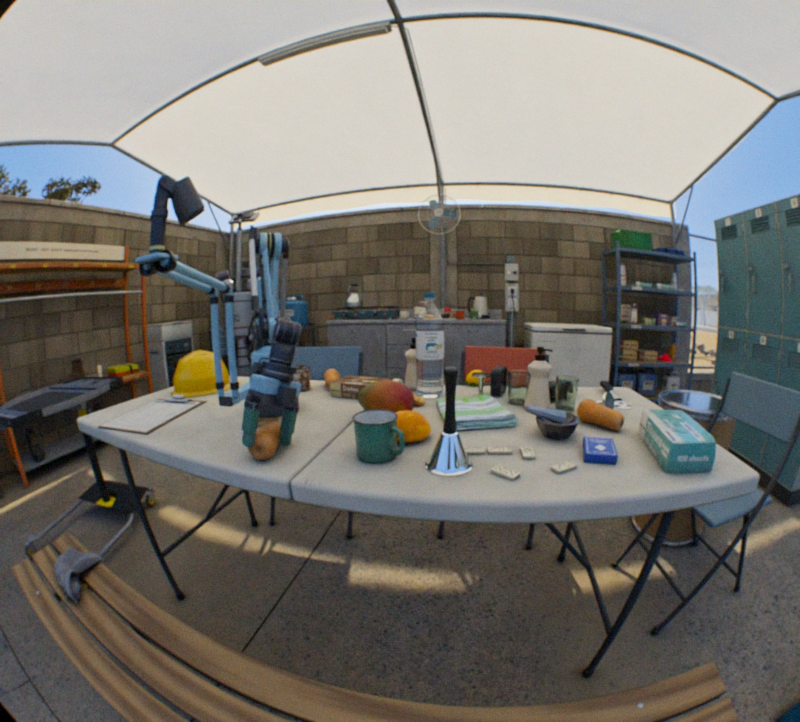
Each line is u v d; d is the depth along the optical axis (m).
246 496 1.387
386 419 0.663
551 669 0.651
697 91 1.244
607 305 3.457
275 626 0.835
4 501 0.783
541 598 0.977
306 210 3.833
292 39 1.343
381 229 3.774
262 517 1.501
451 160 3.008
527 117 2.153
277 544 1.304
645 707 0.219
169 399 0.931
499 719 0.282
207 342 3.876
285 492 0.530
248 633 0.775
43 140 0.983
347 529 1.472
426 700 0.594
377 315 3.260
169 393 1.051
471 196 3.484
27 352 1.374
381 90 1.986
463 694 0.609
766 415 0.684
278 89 1.806
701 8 0.472
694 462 0.448
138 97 1.301
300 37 1.342
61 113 0.873
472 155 2.885
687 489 0.410
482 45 1.468
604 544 1.218
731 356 1.711
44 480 1.215
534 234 3.486
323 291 4.012
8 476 1.023
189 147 2.282
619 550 1.152
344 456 0.633
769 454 1.197
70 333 1.854
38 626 0.311
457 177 3.352
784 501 0.973
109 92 1.022
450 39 1.448
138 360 2.734
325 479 0.538
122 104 1.276
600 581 0.997
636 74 1.352
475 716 0.295
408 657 0.762
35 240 1.311
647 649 0.605
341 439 0.718
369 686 0.641
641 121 1.811
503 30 1.307
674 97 1.409
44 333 1.554
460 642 0.818
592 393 1.044
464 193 3.493
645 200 3.088
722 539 0.973
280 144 2.504
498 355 1.616
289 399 0.598
